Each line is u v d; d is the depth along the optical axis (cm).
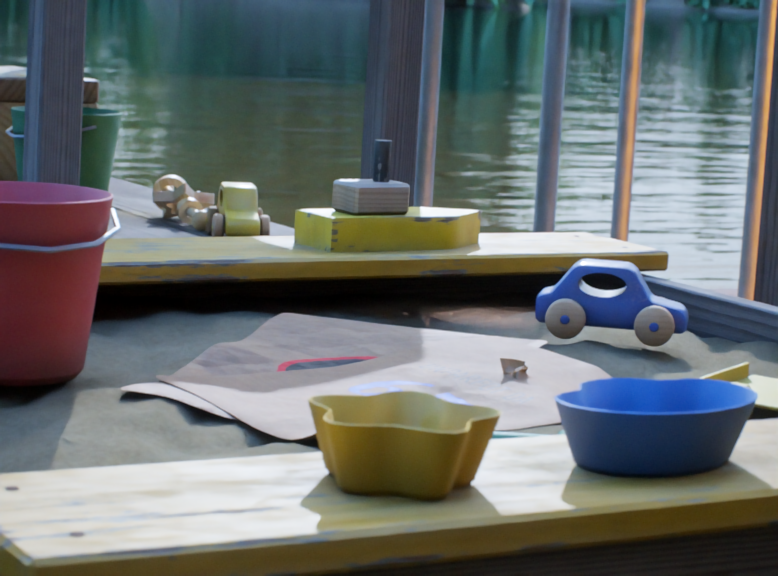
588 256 193.2
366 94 223.3
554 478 102.6
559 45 304.9
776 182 189.1
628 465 103.2
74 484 95.7
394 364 155.5
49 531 87.5
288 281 189.1
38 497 93.0
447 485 96.6
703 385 111.8
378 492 97.0
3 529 87.3
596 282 201.5
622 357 168.4
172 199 248.3
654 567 102.2
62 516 90.0
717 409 103.8
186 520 90.7
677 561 102.9
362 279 193.0
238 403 141.1
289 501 95.1
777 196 189.0
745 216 330.4
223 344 156.7
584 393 108.7
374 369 154.2
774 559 106.2
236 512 92.5
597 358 164.0
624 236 361.3
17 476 96.6
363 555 91.0
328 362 157.6
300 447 126.7
